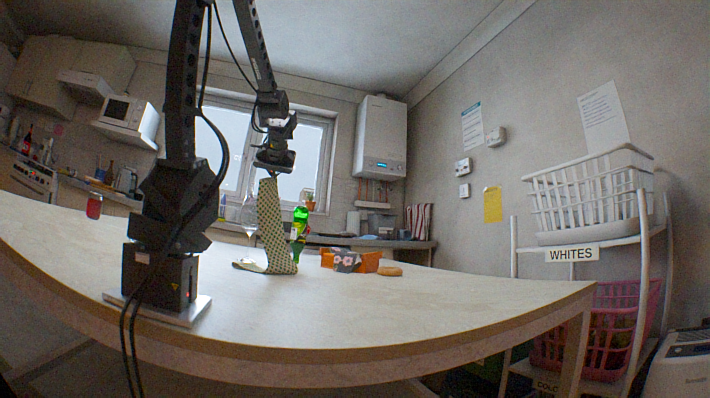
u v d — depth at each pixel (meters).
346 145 2.488
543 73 1.243
